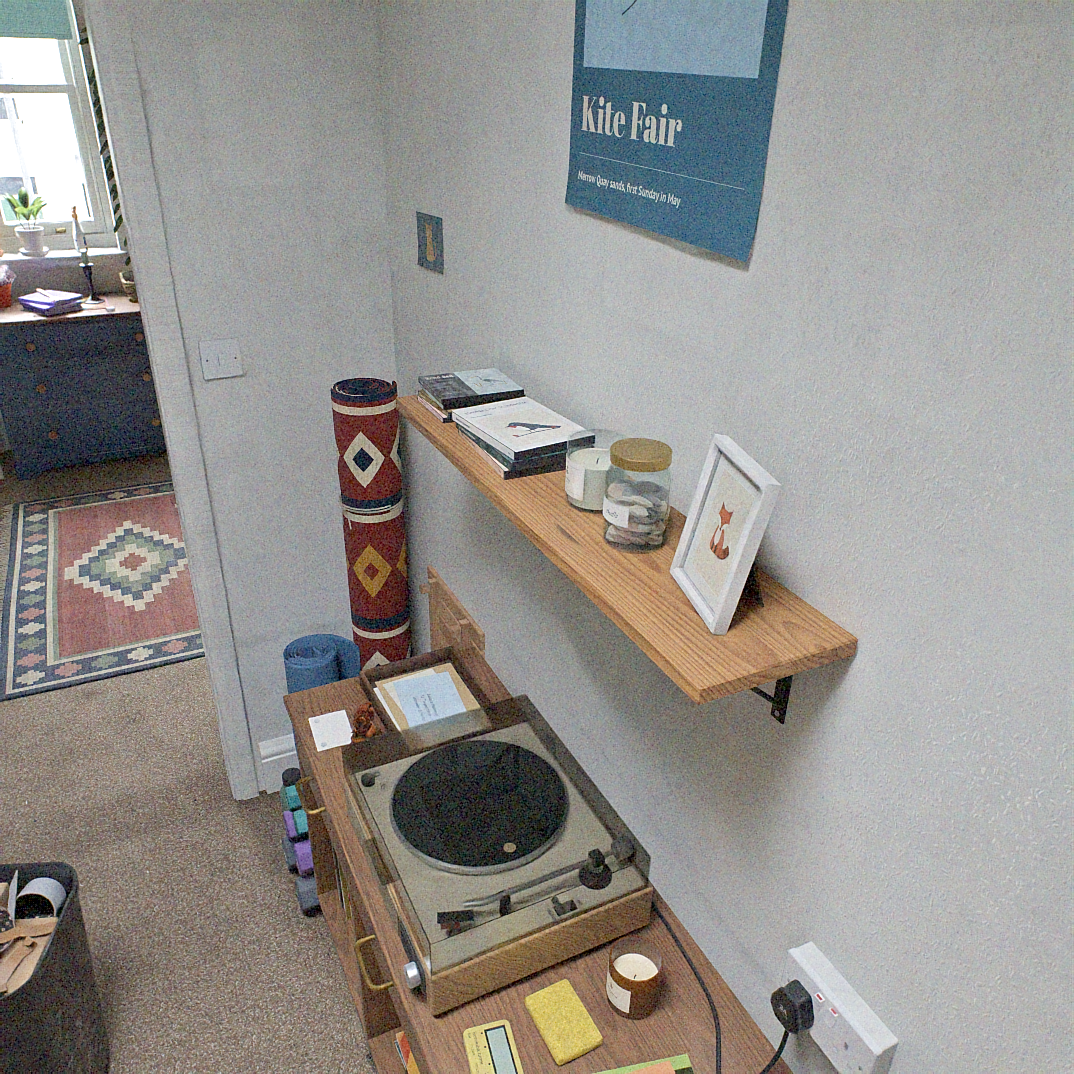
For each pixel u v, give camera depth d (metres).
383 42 1.831
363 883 1.393
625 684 1.422
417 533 2.298
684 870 1.366
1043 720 0.752
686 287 1.077
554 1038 1.163
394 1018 1.752
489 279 1.588
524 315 1.490
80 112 4.325
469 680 1.826
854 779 0.978
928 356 0.784
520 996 1.231
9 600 3.405
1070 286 0.660
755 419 1.010
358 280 2.057
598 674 1.503
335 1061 1.879
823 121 0.838
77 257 4.432
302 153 1.890
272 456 2.147
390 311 2.122
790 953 1.091
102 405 4.390
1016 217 0.687
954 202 0.732
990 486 0.753
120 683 2.983
